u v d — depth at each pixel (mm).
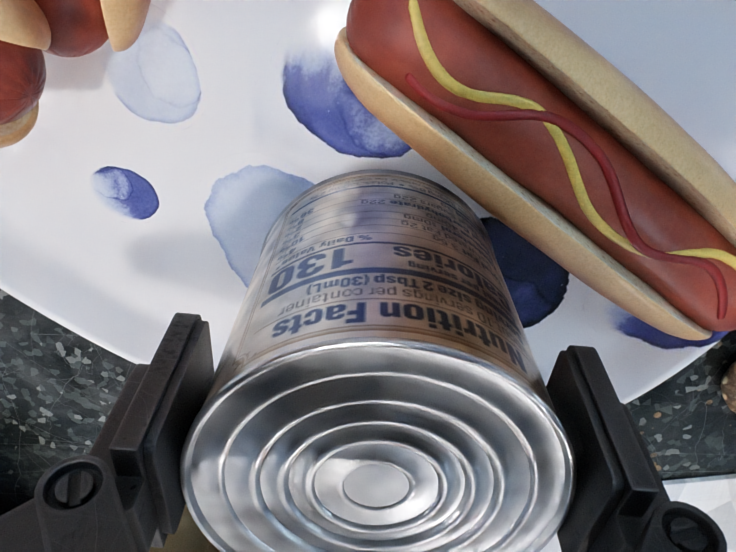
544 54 122
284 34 149
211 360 132
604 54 149
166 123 162
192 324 120
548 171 136
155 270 188
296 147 165
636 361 195
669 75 151
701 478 242
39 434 242
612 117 130
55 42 126
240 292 192
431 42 122
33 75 111
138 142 166
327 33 149
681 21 144
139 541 99
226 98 158
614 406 110
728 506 249
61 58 154
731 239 153
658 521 92
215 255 185
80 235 182
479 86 126
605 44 148
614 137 142
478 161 136
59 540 81
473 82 125
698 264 146
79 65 155
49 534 82
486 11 119
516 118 128
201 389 124
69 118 162
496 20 120
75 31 125
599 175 136
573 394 117
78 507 86
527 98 129
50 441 244
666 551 87
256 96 158
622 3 143
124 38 130
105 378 224
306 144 165
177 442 109
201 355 122
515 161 136
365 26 122
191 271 188
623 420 107
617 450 100
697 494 245
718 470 242
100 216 179
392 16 119
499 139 133
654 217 142
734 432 230
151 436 97
